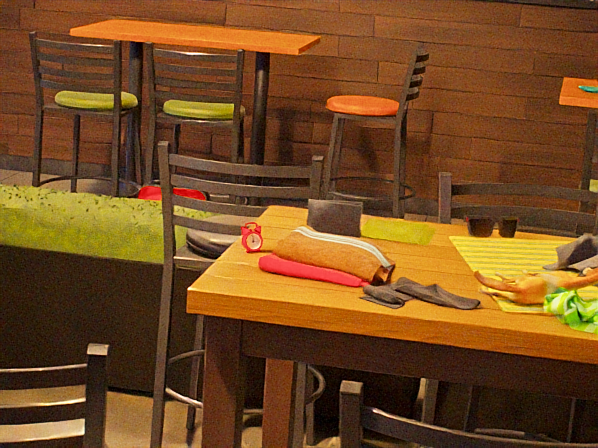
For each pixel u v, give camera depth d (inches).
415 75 259.45
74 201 172.19
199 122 231.44
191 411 161.25
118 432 160.08
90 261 168.02
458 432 67.06
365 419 69.68
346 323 84.56
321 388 148.18
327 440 161.93
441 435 67.36
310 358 87.30
